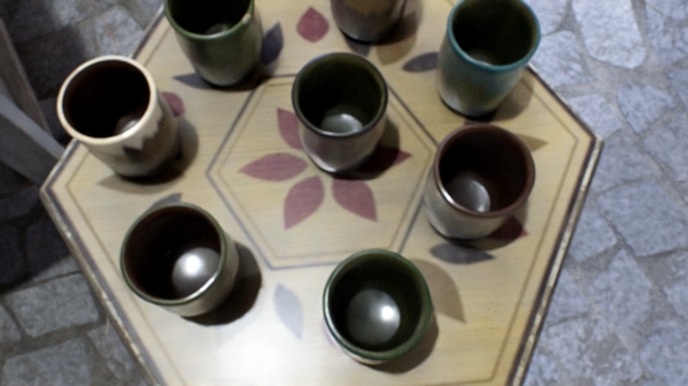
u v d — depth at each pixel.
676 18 1.079
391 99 0.457
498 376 0.389
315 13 0.483
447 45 0.397
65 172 0.437
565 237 0.422
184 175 0.436
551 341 0.889
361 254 0.341
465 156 0.407
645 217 0.953
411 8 0.485
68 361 0.879
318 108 0.435
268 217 0.425
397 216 0.426
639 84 1.034
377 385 0.387
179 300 0.332
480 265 0.414
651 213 0.955
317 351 0.394
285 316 0.402
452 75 0.407
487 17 0.420
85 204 0.428
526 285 0.409
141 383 0.869
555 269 0.414
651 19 1.078
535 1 1.092
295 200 0.429
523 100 0.457
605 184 0.973
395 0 0.425
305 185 0.433
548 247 0.418
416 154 0.442
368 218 0.425
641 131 1.003
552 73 1.042
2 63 0.839
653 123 1.012
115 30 1.070
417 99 0.457
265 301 0.405
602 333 0.892
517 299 0.406
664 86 1.036
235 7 0.447
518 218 0.425
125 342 0.408
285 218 0.425
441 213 0.374
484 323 0.400
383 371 0.390
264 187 0.433
